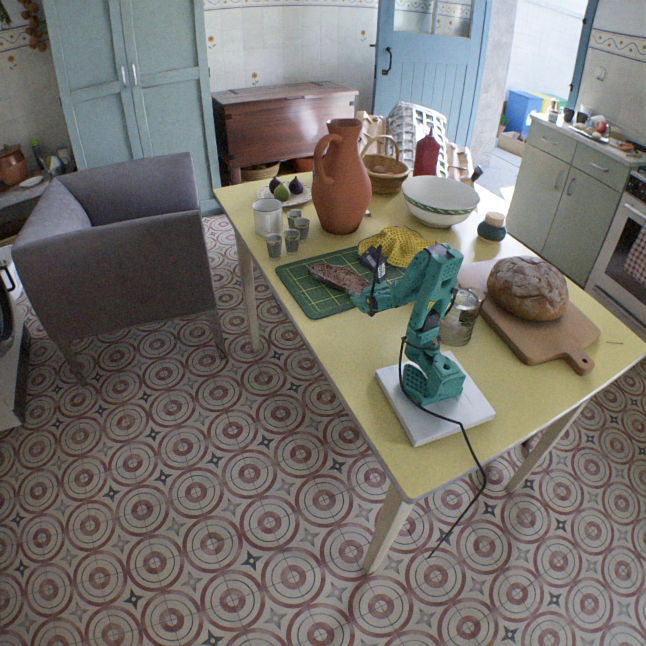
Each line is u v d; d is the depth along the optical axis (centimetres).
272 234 102.4
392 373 74.0
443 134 203.2
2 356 144.5
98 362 178.7
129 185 169.9
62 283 131.6
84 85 191.1
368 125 203.2
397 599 108.5
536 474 138.1
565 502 128.4
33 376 170.8
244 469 142.0
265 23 247.3
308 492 135.8
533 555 115.2
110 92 200.1
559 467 139.4
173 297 150.5
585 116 190.5
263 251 107.3
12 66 191.7
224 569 115.3
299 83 278.9
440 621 102.3
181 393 166.9
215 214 283.9
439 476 60.6
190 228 135.0
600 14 175.0
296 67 277.9
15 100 206.4
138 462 142.2
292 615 105.3
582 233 199.9
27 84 204.1
